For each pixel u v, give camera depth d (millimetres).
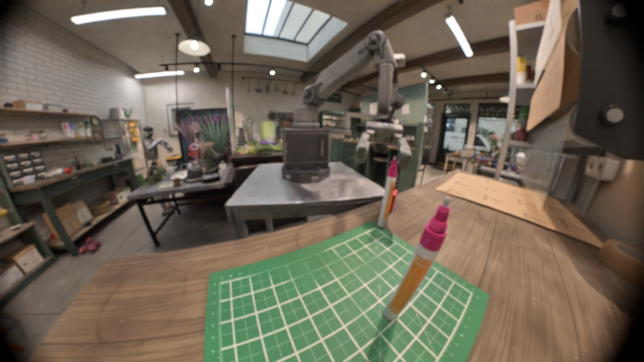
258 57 2837
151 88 2477
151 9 760
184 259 164
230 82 3430
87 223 836
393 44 2158
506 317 68
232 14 1416
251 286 143
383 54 329
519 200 305
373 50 339
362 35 1836
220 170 1407
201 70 2966
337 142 5149
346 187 529
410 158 221
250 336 91
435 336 79
